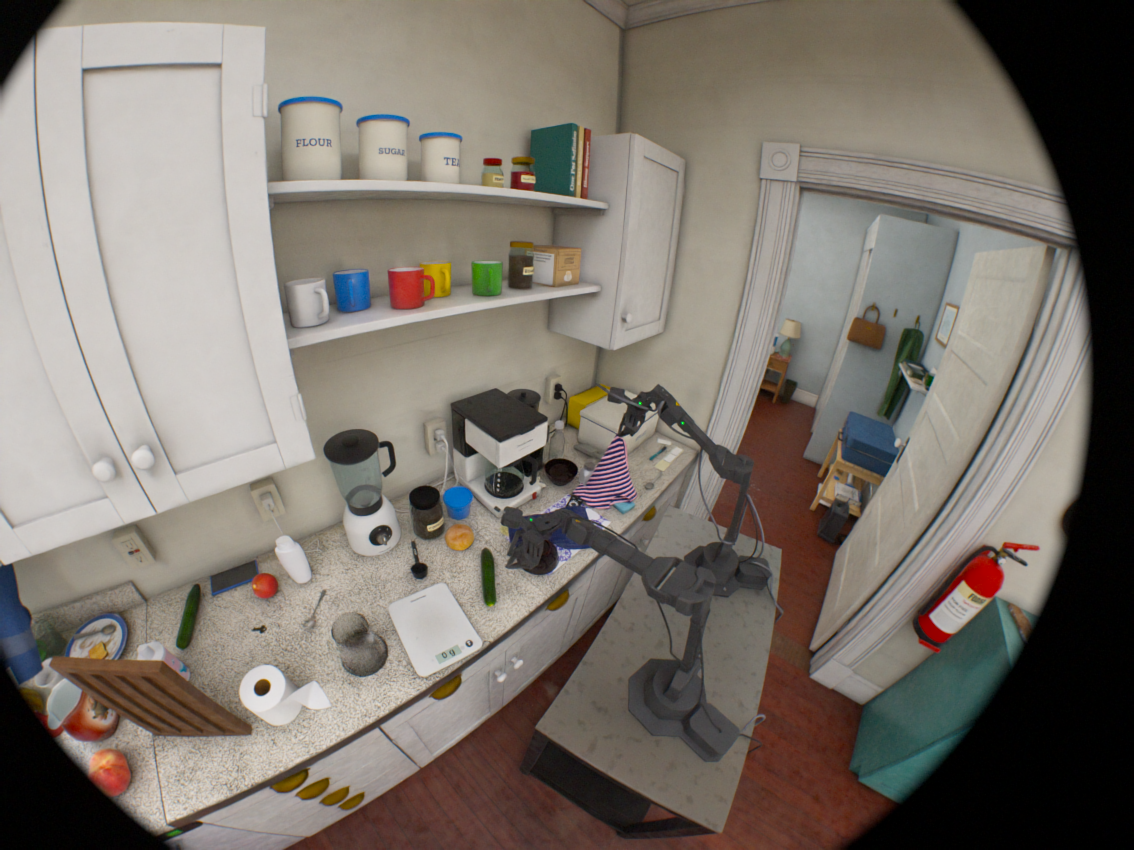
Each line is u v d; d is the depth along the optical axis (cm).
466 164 95.3
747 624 80.6
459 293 96.7
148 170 30.8
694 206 122.1
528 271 101.8
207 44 28.4
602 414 146.2
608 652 78.4
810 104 78.8
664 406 98.4
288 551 76.9
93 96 22.2
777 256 103.0
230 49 30.7
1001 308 67.1
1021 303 53.8
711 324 130.6
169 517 67.8
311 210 72.9
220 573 78.7
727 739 50.2
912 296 184.4
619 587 150.2
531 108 102.0
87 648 45.4
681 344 142.9
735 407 128.7
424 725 75.2
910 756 47.5
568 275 113.0
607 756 53.9
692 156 115.9
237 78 33.1
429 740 82.3
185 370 42.5
